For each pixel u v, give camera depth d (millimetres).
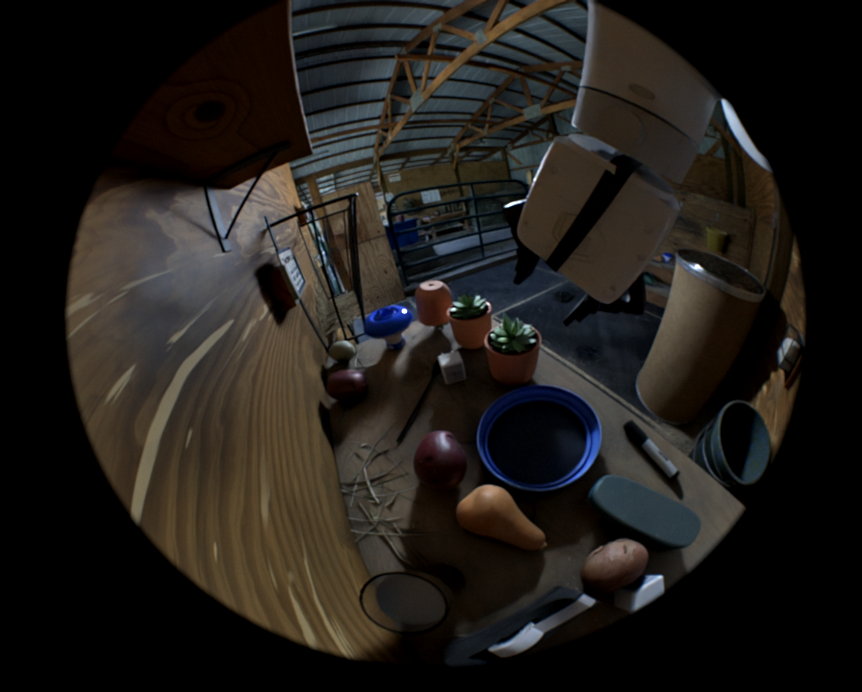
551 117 3942
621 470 183
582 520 148
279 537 87
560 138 93
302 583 55
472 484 242
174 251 108
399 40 1237
